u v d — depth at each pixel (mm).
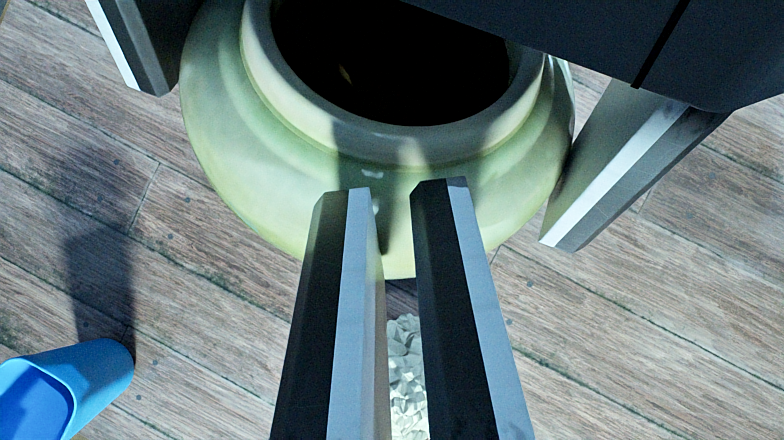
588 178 104
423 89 165
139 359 512
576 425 479
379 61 164
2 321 522
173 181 499
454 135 101
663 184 461
